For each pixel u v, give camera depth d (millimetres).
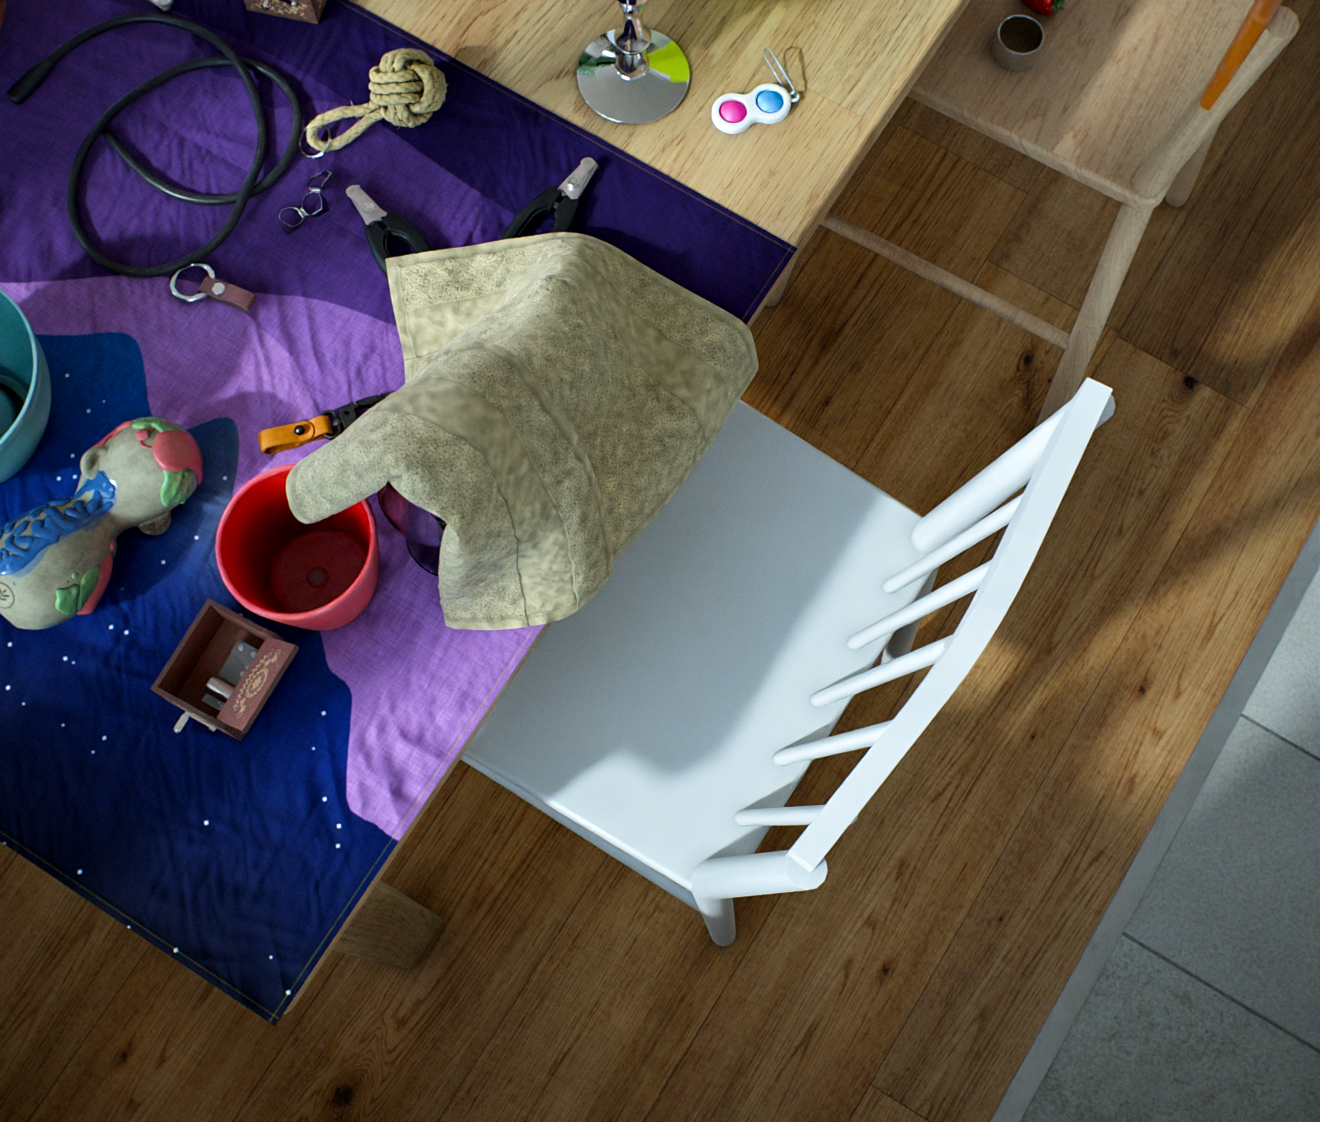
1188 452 1971
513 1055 1769
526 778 1397
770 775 1400
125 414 1180
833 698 1351
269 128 1246
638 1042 1774
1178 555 1934
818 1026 1781
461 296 1193
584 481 1085
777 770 1401
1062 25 1534
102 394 1184
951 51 1525
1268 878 1830
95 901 1083
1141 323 2017
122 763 1109
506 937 1804
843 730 1872
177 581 1145
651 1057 1770
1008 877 1827
